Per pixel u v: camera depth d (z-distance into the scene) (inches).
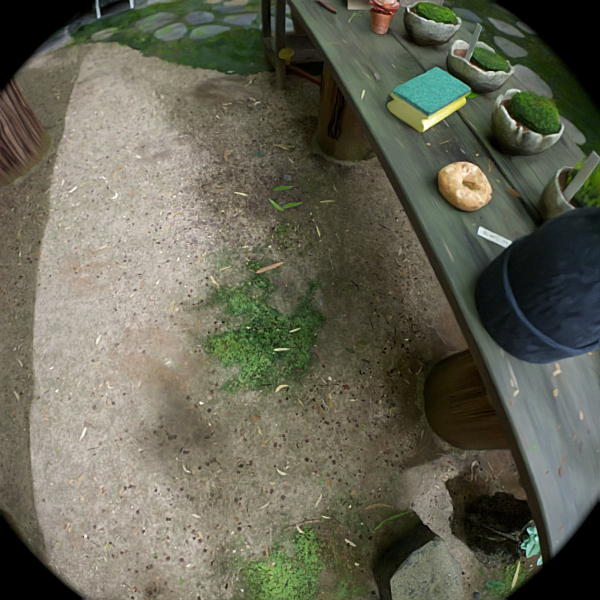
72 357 34.54
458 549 27.79
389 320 37.37
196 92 54.25
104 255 40.03
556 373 15.19
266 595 26.15
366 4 30.49
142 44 61.97
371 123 22.39
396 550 26.70
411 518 29.04
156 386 33.64
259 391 33.82
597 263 10.28
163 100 53.29
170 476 30.09
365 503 29.67
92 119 51.36
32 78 59.01
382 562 26.42
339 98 38.57
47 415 31.82
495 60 22.80
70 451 30.47
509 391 14.85
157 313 37.00
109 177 45.41
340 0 31.84
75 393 32.94
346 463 31.08
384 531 28.58
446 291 17.74
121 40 63.53
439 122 22.83
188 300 37.81
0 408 31.72
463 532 28.43
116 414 32.28
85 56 61.30
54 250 40.26
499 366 15.36
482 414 23.01
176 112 51.94
